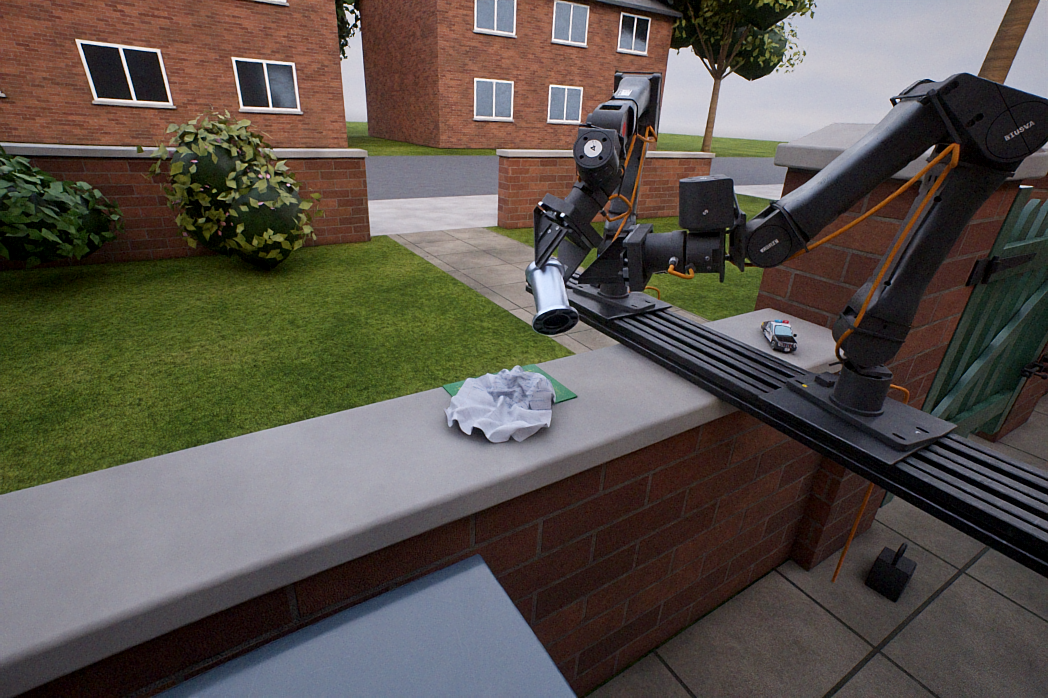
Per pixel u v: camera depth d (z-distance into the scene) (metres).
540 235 0.810
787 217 0.630
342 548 0.553
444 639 0.516
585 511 0.801
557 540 0.790
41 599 0.467
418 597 0.560
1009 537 0.560
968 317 1.273
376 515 0.574
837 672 1.106
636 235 0.701
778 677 1.088
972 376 1.503
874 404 0.703
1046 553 0.533
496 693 0.470
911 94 0.580
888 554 1.318
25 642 0.431
